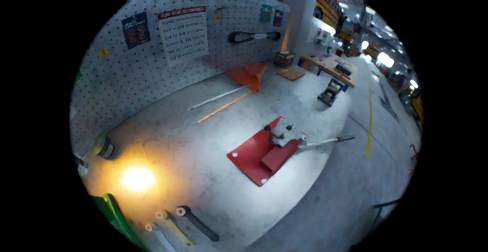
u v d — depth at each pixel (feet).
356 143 4.834
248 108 1.712
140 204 0.711
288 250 1.881
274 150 1.162
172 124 1.432
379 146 4.711
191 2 0.880
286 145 1.206
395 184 2.712
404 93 11.783
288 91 2.076
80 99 0.518
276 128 1.155
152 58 1.176
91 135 0.859
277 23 2.071
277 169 1.137
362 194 2.987
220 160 1.199
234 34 1.723
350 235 1.724
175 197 0.875
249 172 1.103
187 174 1.056
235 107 1.706
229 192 0.989
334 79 1.801
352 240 1.467
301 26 2.377
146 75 1.274
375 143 4.862
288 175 1.132
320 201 3.112
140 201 0.734
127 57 0.881
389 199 2.220
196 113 1.584
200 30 1.348
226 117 1.577
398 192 2.207
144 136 1.260
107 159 0.889
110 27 0.392
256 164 1.162
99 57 0.531
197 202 0.884
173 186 0.946
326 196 3.218
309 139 1.442
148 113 1.514
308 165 1.209
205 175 1.076
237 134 1.423
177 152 1.197
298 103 1.884
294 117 1.671
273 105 1.795
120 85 1.028
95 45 0.373
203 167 1.129
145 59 1.107
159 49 1.159
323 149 1.352
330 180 3.641
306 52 4.202
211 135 1.385
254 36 1.999
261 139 1.358
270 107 1.761
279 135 1.097
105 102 0.935
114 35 0.523
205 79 2.142
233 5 1.263
